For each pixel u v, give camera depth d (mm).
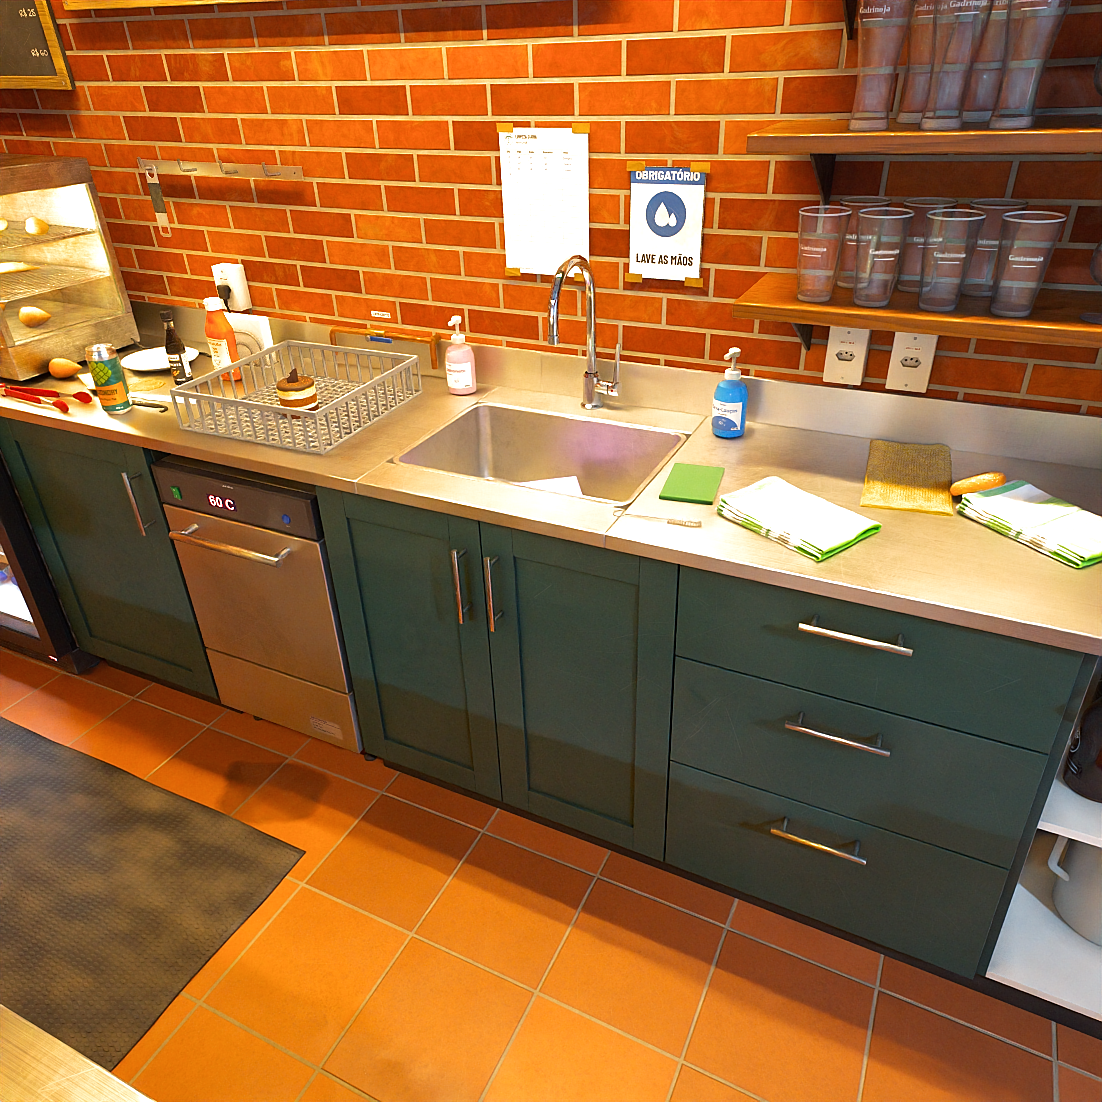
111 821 2128
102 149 2383
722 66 1600
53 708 2514
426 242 2057
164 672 2423
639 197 1772
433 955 1786
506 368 2105
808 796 1571
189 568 2117
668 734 1657
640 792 1770
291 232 2225
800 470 1664
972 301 1481
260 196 2215
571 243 1886
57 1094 690
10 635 2593
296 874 1973
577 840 2027
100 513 2200
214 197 2285
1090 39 1360
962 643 1294
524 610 1686
